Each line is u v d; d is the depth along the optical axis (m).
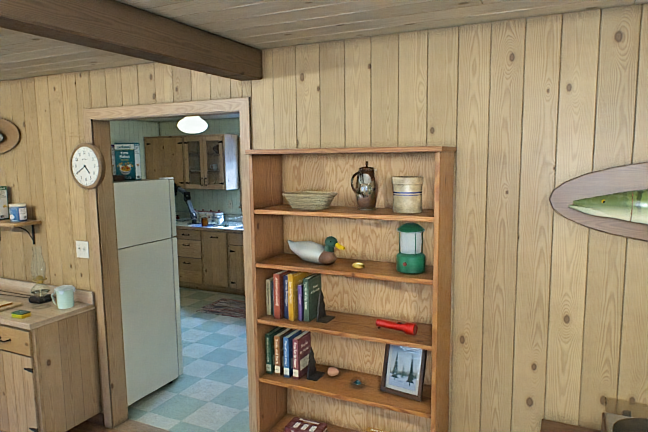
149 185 3.752
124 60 2.824
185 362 4.512
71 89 3.225
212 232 6.656
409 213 2.119
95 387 3.400
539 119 2.056
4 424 3.202
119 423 3.470
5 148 3.554
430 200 2.260
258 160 2.378
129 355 3.647
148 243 3.768
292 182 2.560
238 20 2.022
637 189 1.915
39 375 3.027
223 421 3.498
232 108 2.686
